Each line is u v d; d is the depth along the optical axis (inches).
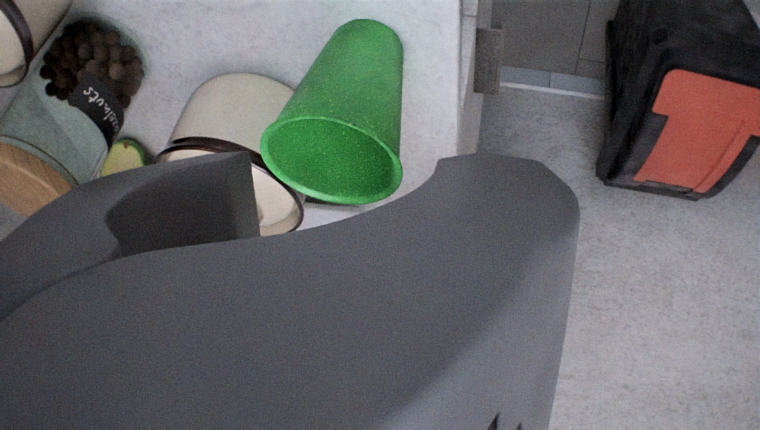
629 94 35.30
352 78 12.40
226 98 15.45
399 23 14.04
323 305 2.14
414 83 15.88
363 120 11.77
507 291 2.17
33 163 12.82
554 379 3.27
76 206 3.27
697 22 31.78
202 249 2.63
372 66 12.87
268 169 14.87
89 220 3.04
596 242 47.06
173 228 4.11
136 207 3.58
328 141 14.64
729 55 29.58
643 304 43.60
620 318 43.24
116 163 21.52
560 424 39.38
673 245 46.07
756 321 41.24
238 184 5.13
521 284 2.24
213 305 2.16
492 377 1.99
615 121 38.73
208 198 4.51
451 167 3.94
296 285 2.29
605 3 48.04
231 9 14.61
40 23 12.35
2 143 12.59
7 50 12.06
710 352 40.55
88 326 2.02
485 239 2.60
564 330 3.28
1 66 12.65
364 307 2.12
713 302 42.79
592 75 56.43
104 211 3.16
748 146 32.49
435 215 2.88
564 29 52.17
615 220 47.99
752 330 40.89
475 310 2.06
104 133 15.10
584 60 54.96
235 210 4.95
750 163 49.74
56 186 13.35
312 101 11.93
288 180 13.89
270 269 2.42
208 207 4.53
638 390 39.90
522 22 52.79
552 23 51.92
